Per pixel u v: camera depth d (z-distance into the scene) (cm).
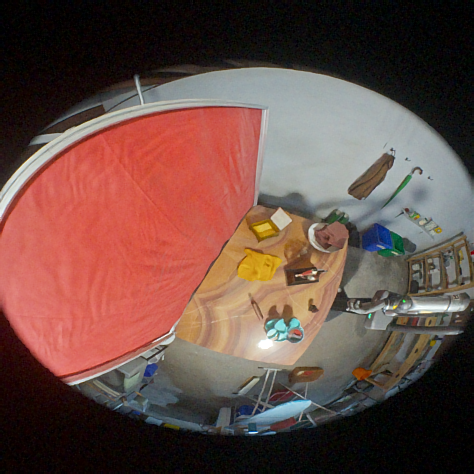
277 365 95.5
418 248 120.9
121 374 36.6
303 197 157.3
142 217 20.8
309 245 81.8
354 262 152.4
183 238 37.7
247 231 86.5
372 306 30.0
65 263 9.2
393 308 25.0
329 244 76.8
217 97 37.4
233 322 62.5
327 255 78.5
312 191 140.9
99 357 10.5
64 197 6.5
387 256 145.4
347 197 125.2
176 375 82.7
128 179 13.6
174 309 53.4
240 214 82.4
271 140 87.7
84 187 8.4
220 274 74.7
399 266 144.1
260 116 27.3
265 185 158.7
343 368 75.6
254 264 72.7
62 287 8.4
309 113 42.0
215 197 41.8
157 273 32.5
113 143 7.1
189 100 6.2
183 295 58.5
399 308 23.3
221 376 87.3
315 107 32.5
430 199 46.8
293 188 147.9
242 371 92.4
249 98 37.3
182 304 60.9
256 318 63.4
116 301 20.0
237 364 98.5
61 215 7.2
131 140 9.0
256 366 96.3
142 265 26.2
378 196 98.4
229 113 16.7
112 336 18.2
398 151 32.7
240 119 21.5
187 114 10.7
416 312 20.3
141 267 26.0
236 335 58.9
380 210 114.8
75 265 10.9
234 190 53.3
